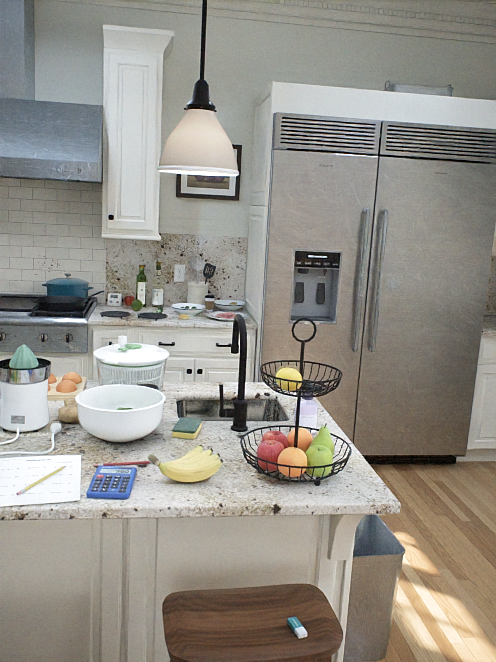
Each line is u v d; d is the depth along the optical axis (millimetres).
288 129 3516
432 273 3791
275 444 1647
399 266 3754
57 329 3578
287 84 3557
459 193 3716
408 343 3859
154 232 3889
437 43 4215
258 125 3962
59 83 3945
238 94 4105
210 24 3998
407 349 3865
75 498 1466
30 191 4035
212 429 1976
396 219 3695
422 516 3448
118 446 1799
